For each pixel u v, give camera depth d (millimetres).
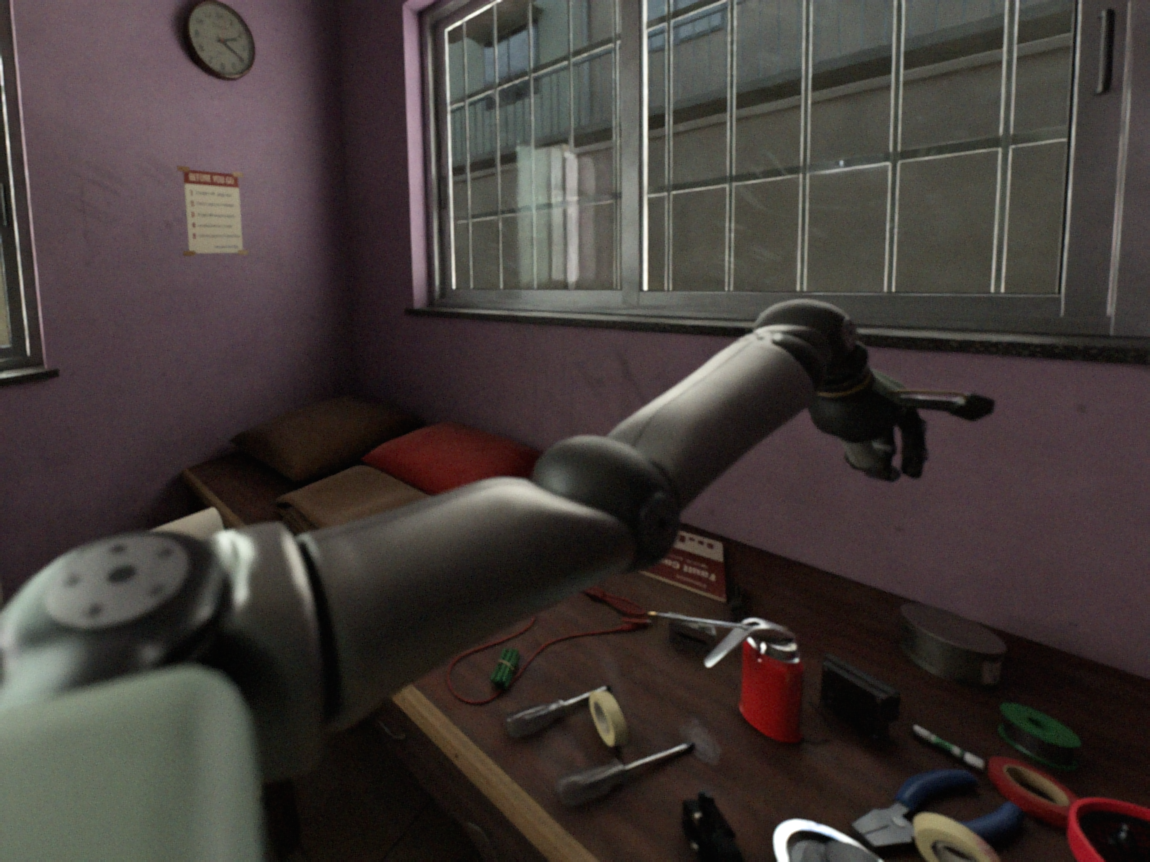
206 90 1505
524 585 253
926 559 762
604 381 1161
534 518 273
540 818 497
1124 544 617
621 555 281
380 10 1681
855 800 494
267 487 1314
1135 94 630
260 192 1651
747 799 503
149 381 1408
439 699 644
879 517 802
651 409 378
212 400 1549
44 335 1221
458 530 261
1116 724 550
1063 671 624
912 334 752
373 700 213
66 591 197
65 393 1258
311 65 1787
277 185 1698
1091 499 635
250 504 1221
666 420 357
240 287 1608
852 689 573
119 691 118
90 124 1281
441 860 823
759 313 980
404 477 1210
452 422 1481
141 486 1400
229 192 1569
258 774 197
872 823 465
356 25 1793
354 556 241
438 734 605
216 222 1540
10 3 1214
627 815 495
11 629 181
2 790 94
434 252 1695
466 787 605
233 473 1417
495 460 1171
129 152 1352
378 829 874
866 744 550
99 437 1318
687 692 633
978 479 713
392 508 985
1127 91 635
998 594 705
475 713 621
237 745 110
